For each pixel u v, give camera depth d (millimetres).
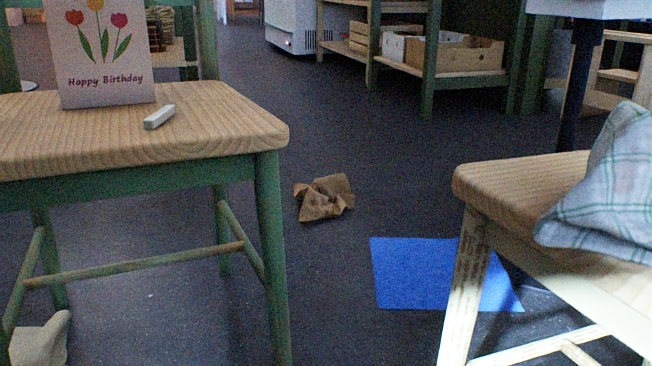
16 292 708
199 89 815
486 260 501
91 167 530
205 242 1253
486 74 2443
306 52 4028
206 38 887
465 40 2648
